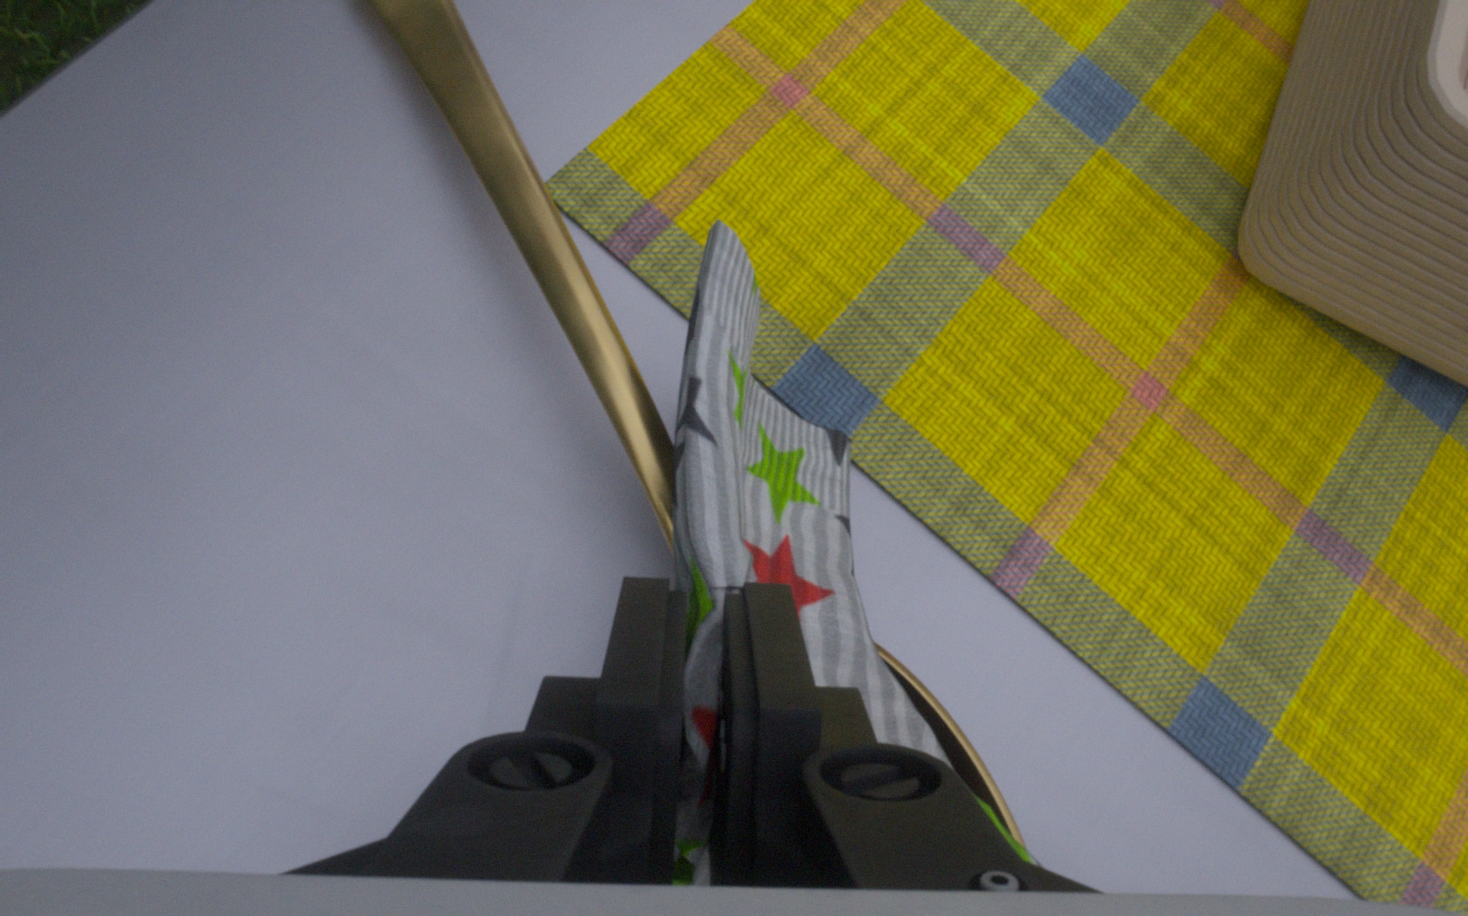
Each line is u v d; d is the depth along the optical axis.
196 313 0.202
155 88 0.215
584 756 0.092
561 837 0.078
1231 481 0.227
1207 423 0.231
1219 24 0.268
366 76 0.224
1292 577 0.222
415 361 0.206
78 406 0.192
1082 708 0.207
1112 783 0.203
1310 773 0.209
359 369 0.204
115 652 0.180
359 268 0.210
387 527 0.195
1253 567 0.222
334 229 0.212
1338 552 0.226
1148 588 0.216
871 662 0.181
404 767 0.183
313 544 0.192
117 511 0.188
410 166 0.219
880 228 0.232
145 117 0.213
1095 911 0.061
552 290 0.189
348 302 0.208
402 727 0.185
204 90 0.217
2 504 0.185
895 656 0.204
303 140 0.217
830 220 0.231
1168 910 0.061
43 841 0.169
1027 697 0.206
